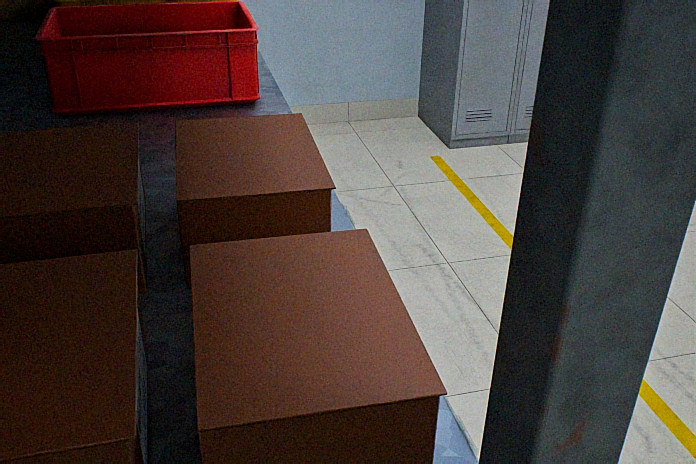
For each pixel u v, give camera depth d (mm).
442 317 2074
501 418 246
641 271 196
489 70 3031
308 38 3217
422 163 3042
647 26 159
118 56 770
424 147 3199
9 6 1161
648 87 167
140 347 383
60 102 778
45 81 899
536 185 204
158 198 619
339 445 308
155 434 377
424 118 3454
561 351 204
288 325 346
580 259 188
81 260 395
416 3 3266
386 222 2575
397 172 2957
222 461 297
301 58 3255
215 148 537
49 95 852
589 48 171
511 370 234
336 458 311
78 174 493
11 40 1068
